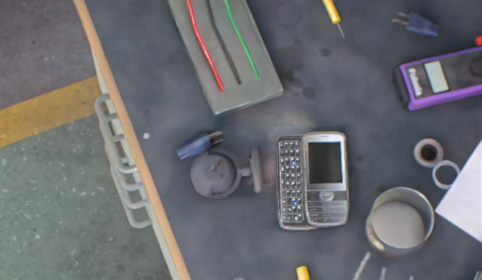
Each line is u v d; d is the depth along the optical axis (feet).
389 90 5.576
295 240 5.403
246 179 5.471
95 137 8.567
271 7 5.678
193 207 5.440
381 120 5.540
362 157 5.497
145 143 5.514
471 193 5.452
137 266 8.340
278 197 5.414
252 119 5.541
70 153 8.539
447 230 5.413
